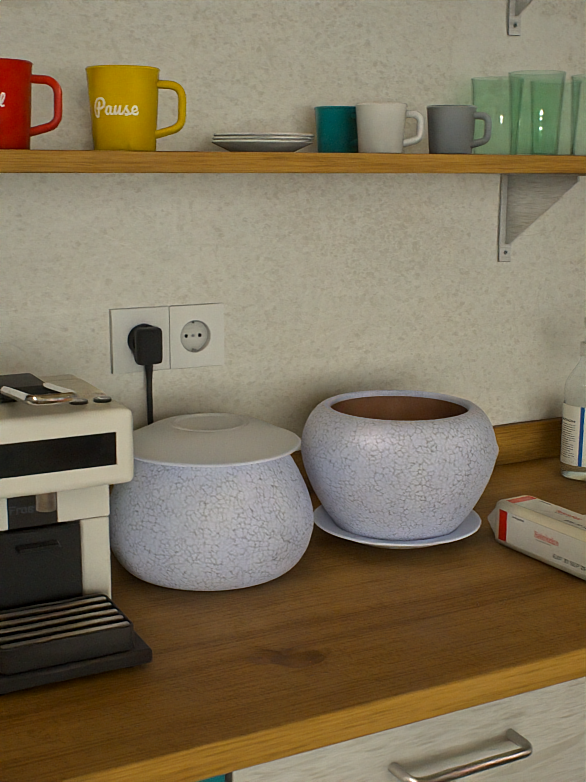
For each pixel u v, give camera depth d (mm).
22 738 880
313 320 1512
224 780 905
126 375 1400
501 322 1664
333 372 1542
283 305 1487
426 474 1228
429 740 1001
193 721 908
